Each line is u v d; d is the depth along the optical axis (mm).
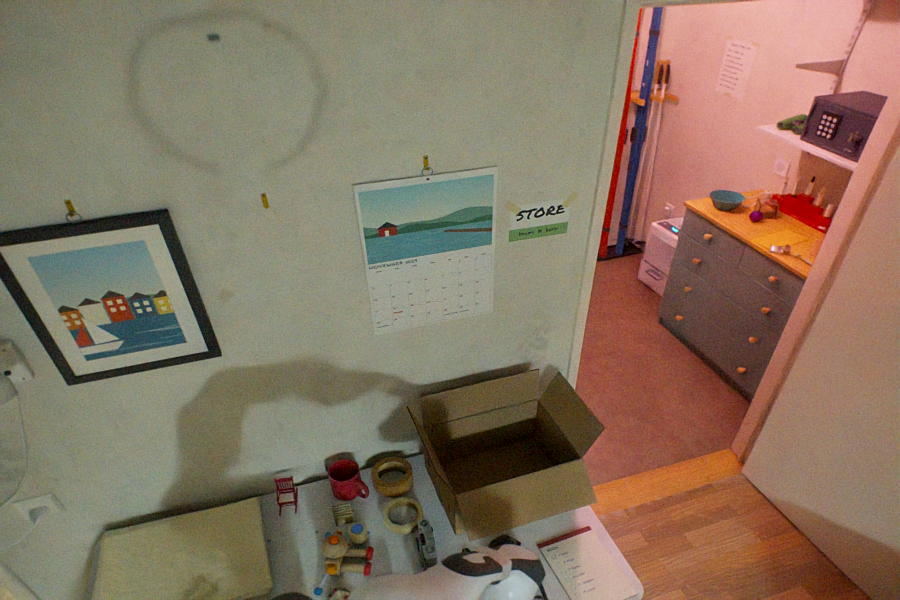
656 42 3308
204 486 1627
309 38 1020
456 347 1595
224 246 1209
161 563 1487
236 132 1079
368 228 1274
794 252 2551
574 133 1295
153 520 1649
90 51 934
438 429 1675
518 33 1124
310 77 1059
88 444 1416
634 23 1169
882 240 1736
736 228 2737
